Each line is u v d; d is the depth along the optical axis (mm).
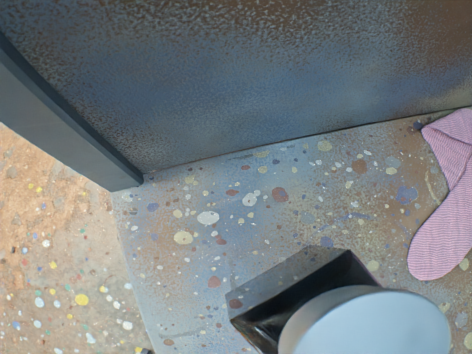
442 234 229
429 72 193
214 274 230
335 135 269
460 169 248
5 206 1140
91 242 1076
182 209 249
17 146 1252
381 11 121
